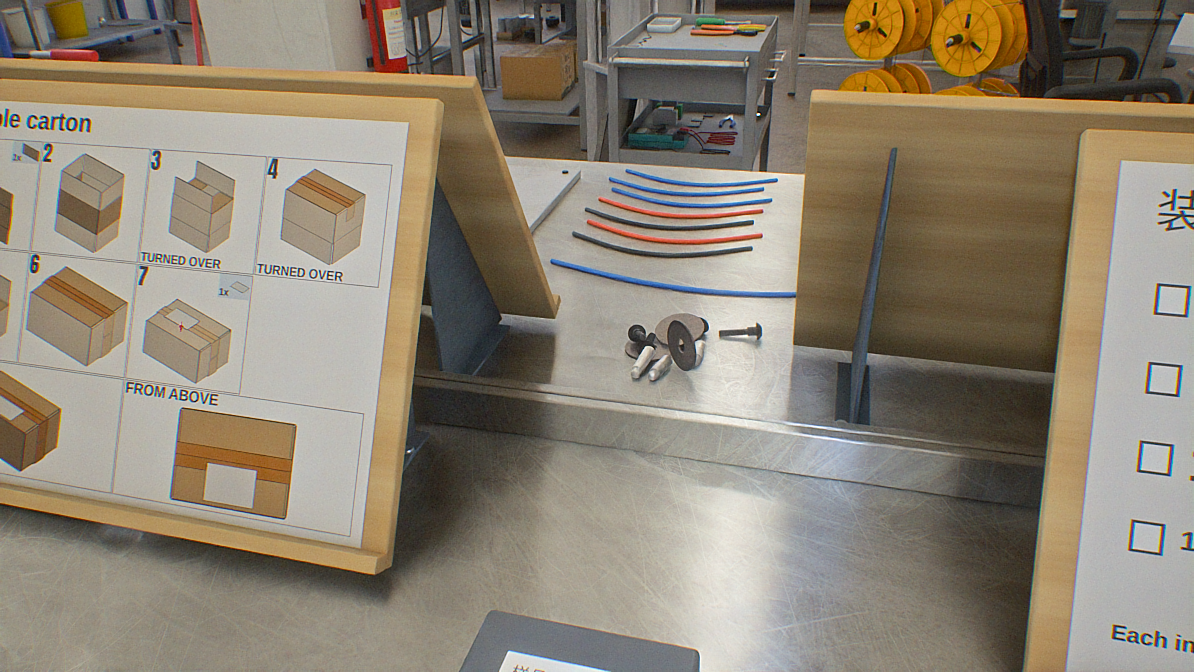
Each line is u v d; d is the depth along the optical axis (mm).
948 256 708
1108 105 559
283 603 592
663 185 1325
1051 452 506
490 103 4514
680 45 2735
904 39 3761
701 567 614
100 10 7094
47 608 593
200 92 651
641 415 715
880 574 604
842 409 776
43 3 6350
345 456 612
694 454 719
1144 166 498
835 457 685
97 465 661
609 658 453
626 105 3065
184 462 643
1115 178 502
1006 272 709
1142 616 491
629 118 3183
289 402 624
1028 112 568
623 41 2715
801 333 853
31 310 680
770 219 1192
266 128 636
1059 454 504
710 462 719
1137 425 495
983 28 3379
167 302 651
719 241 1122
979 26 3393
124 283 660
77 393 667
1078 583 499
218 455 636
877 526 647
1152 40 4549
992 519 651
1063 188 618
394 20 3689
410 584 605
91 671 546
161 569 624
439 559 626
